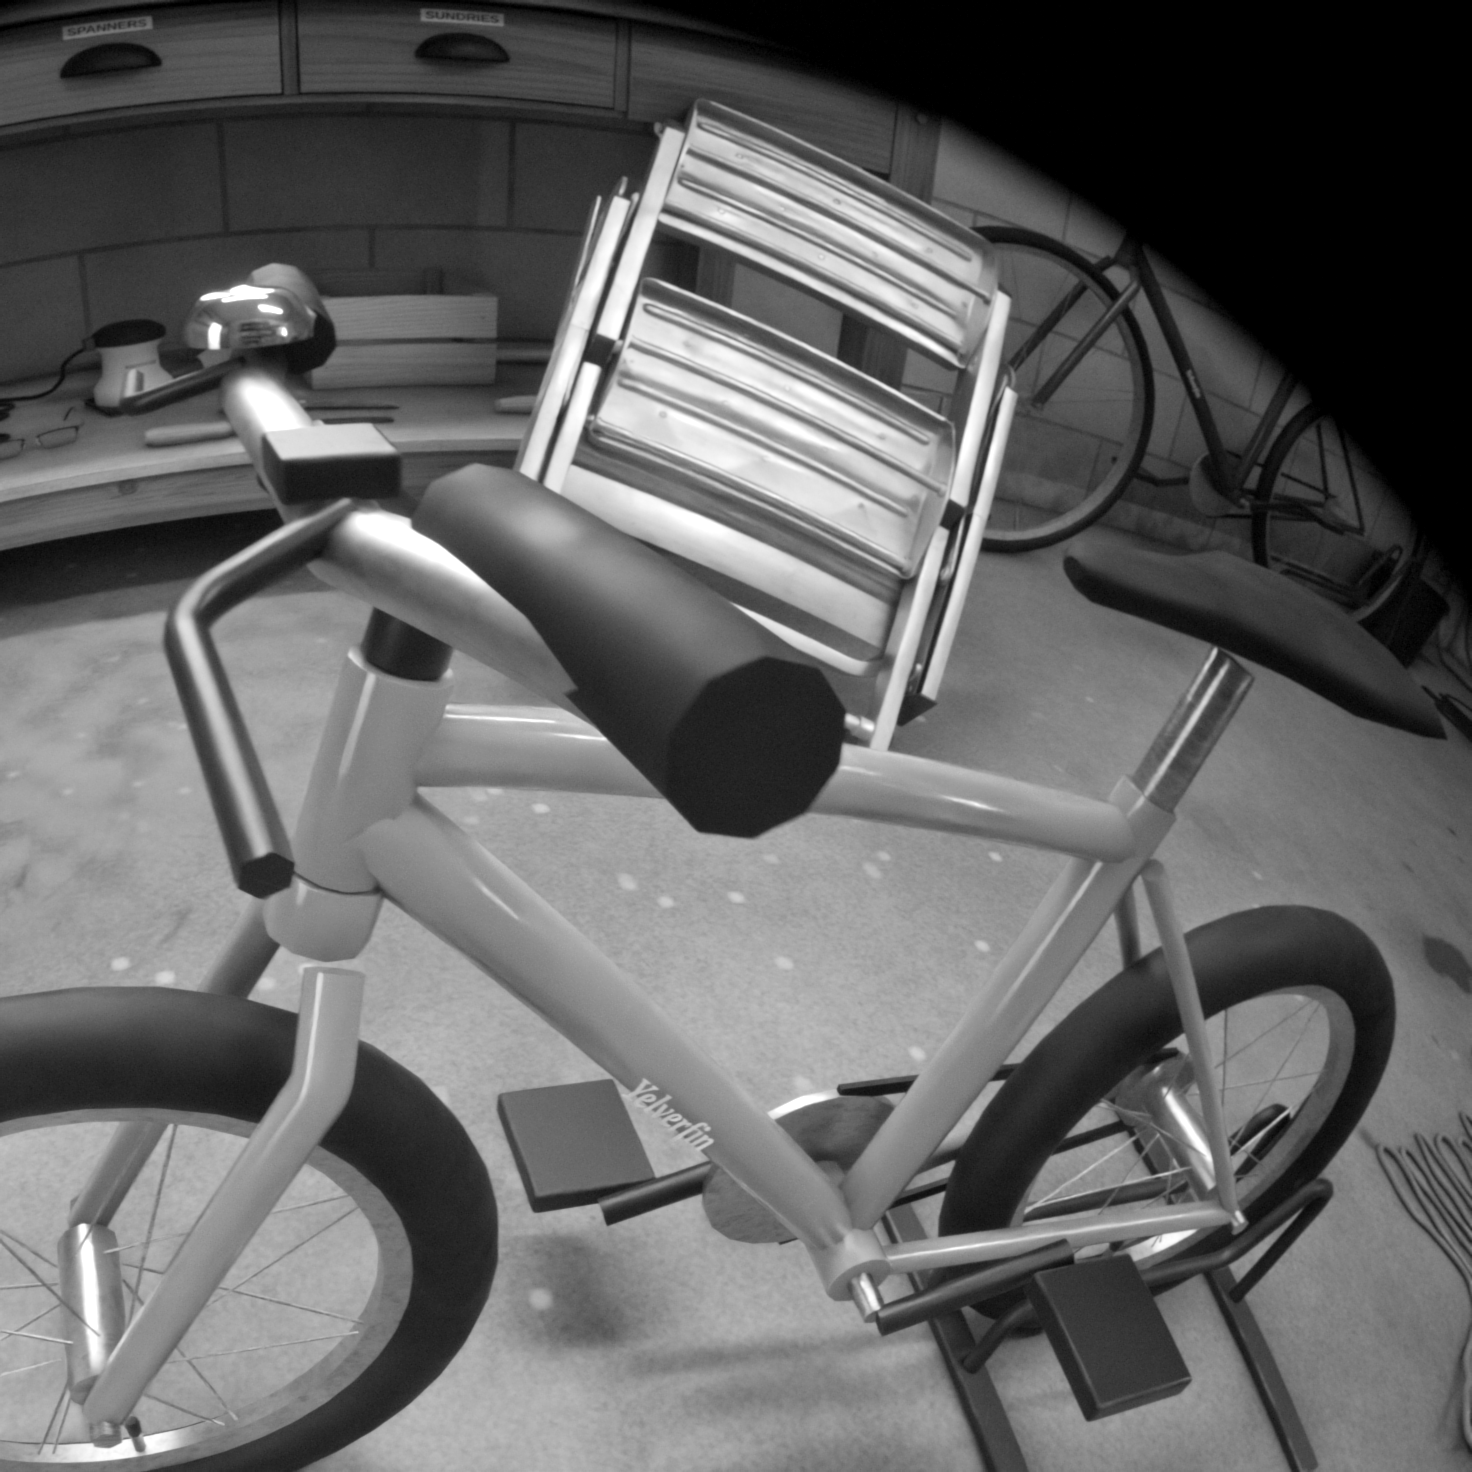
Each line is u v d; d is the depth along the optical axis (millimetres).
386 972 1004
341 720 353
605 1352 823
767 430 958
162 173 1152
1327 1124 654
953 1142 680
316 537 218
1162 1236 776
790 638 1098
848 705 1249
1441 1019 1028
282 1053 466
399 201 1247
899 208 792
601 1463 783
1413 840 1251
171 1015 448
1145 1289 584
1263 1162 713
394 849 388
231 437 1194
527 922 430
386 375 1291
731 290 1337
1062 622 1459
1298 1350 803
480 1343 829
